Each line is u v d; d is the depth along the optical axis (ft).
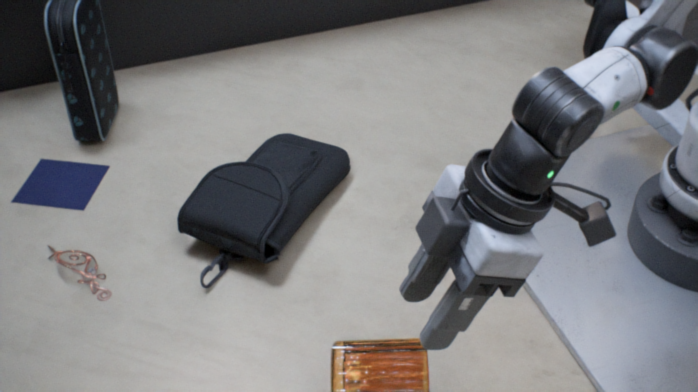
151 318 2.980
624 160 3.562
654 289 3.030
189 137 3.737
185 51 4.187
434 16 4.503
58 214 3.373
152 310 3.007
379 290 3.077
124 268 3.157
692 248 2.967
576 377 2.795
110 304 3.028
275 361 2.843
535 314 2.993
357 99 3.948
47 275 3.131
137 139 3.727
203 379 2.790
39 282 3.105
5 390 2.758
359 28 4.413
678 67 2.111
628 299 2.996
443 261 2.415
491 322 2.967
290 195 3.220
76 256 3.144
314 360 2.846
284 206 3.101
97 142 3.711
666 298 2.999
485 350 2.877
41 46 3.919
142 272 3.142
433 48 4.271
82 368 2.822
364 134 3.753
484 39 4.334
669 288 3.034
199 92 3.990
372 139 3.727
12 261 3.183
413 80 4.063
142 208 3.399
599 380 2.742
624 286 3.041
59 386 2.769
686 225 3.016
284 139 3.527
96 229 3.310
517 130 2.060
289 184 3.255
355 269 3.153
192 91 3.996
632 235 3.160
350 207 3.403
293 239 3.269
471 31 4.391
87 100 3.506
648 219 3.075
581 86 2.041
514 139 2.057
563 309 2.962
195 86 4.026
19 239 3.269
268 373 2.807
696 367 2.779
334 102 3.931
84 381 2.784
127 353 2.868
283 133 3.601
